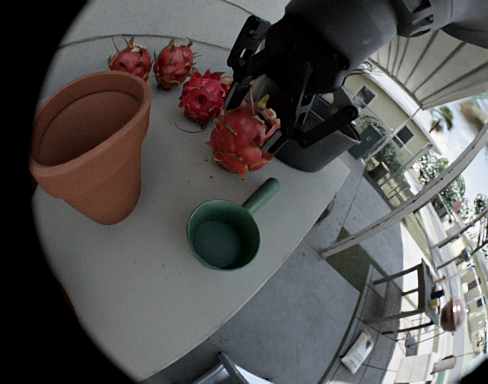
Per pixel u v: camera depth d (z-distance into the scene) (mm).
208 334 71
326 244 1300
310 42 87
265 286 762
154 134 175
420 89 2265
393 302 940
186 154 200
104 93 55
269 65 109
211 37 307
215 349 312
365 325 803
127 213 90
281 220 233
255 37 105
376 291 1171
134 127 58
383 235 2043
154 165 152
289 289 825
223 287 120
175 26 194
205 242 140
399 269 1676
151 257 91
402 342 682
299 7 56
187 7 170
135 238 88
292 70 96
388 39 67
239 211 159
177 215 140
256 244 142
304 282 918
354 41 66
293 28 84
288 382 259
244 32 98
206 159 220
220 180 213
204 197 180
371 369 389
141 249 87
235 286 128
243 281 138
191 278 106
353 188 2452
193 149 214
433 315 462
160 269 90
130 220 94
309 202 302
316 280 978
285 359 411
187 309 79
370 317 889
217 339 368
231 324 479
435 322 410
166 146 181
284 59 102
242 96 157
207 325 78
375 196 2883
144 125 73
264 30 98
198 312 84
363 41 66
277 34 91
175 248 116
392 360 464
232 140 164
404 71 2236
